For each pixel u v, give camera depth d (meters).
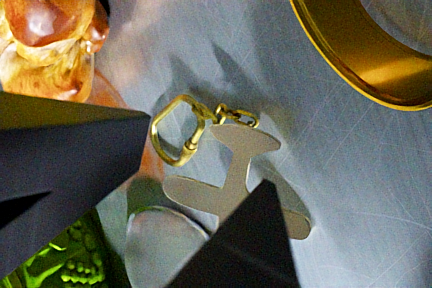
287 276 0.052
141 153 0.087
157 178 0.311
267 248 0.056
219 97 0.258
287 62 0.224
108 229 0.367
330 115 0.215
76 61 0.304
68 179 0.075
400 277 0.210
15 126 0.063
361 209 0.215
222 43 0.248
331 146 0.218
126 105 0.315
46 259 0.346
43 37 0.273
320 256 0.237
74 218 0.080
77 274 0.348
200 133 0.266
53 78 0.308
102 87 0.329
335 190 0.222
